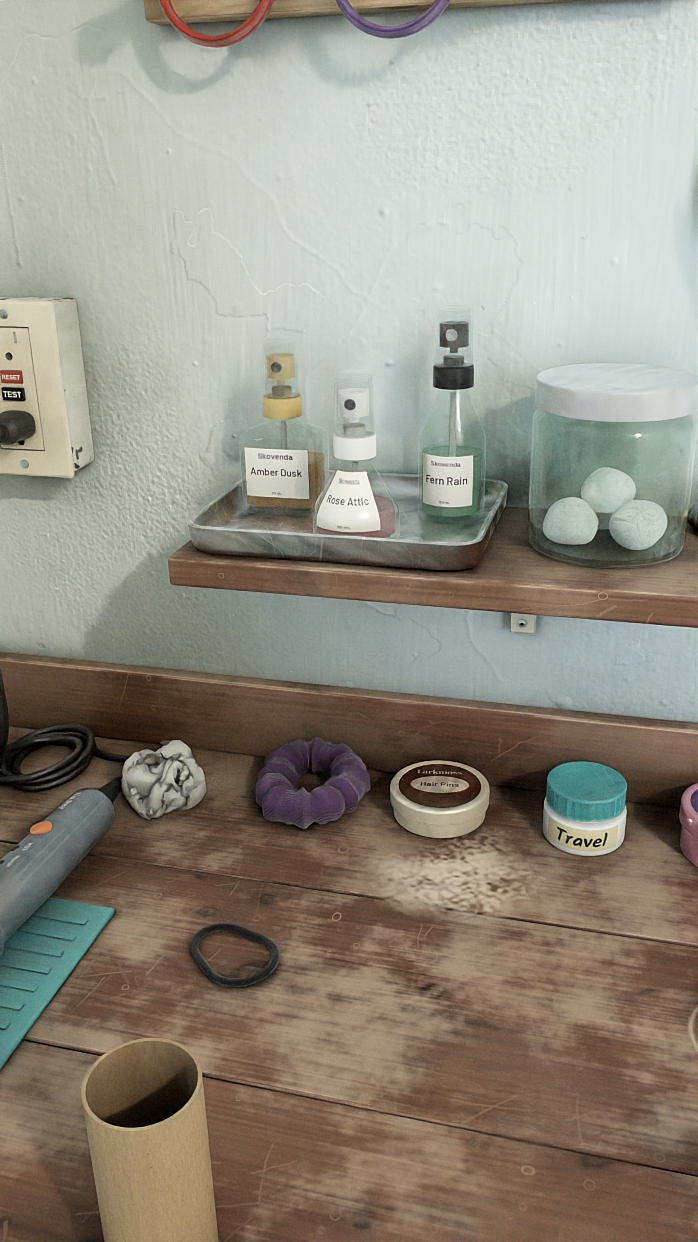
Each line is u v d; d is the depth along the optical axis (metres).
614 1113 0.500
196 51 0.639
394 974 0.588
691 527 0.646
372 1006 0.566
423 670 0.758
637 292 0.626
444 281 0.652
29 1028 0.554
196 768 0.736
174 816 0.734
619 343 0.640
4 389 0.713
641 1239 0.442
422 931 0.620
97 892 0.660
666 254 0.615
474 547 0.578
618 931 0.617
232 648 0.792
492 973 0.587
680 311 0.624
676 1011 0.558
